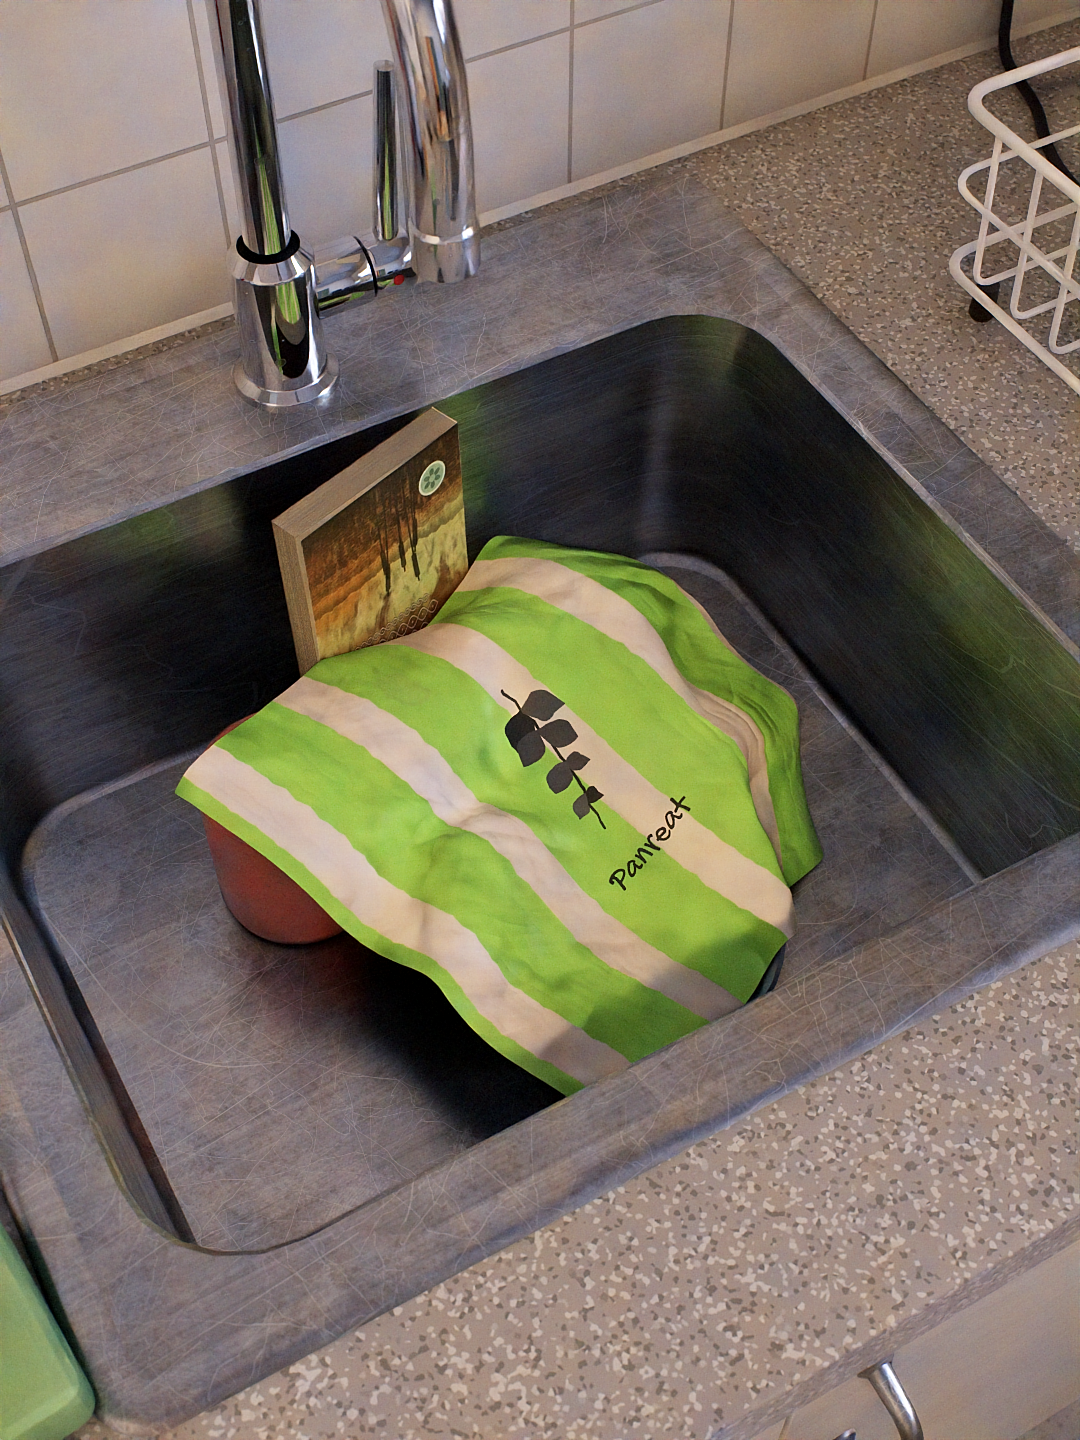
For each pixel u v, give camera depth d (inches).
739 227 38.82
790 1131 26.38
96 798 38.12
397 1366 24.33
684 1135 26.20
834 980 27.79
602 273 38.00
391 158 33.25
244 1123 33.66
